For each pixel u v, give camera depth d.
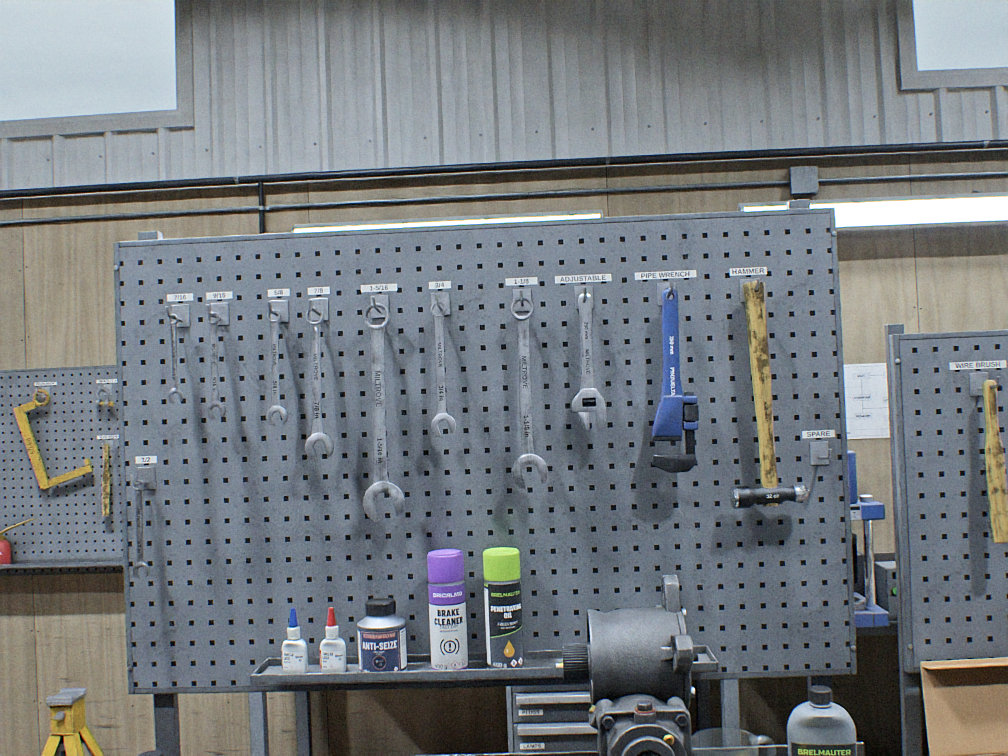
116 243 1.780
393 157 3.853
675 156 3.724
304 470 1.754
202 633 1.754
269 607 1.750
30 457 3.781
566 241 1.743
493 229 1.750
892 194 3.745
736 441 1.721
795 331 1.722
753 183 3.751
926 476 1.700
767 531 1.715
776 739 3.712
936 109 3.759
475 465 1.740
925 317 3.728
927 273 3.732
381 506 1.746
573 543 1.729
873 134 3.773
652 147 3.810
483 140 3.839
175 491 1.763
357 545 1.746
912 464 1.701
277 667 1.733
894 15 3.781
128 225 3.874
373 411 1.703
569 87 3.830
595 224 1.742
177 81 3.942
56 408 3.827
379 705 3.782
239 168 3.879
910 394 1.705
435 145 3.828
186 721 3.814
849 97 3.780
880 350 3.732
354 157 3.860
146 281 1.775
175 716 1.778
